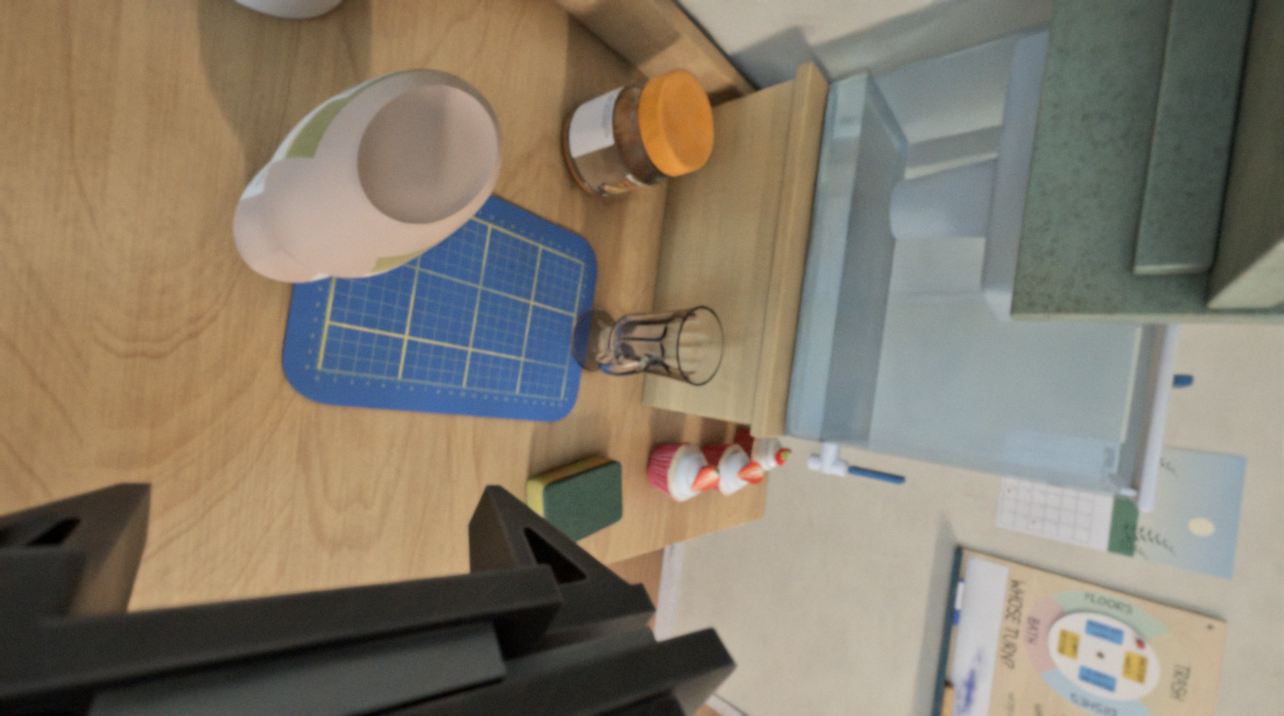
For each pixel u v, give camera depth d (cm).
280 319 29.1
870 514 160.2
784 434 46.7
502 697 6.1
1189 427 114.3
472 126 18.2
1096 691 120.3
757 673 183.5
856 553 162.4
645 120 36.0
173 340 25.7
